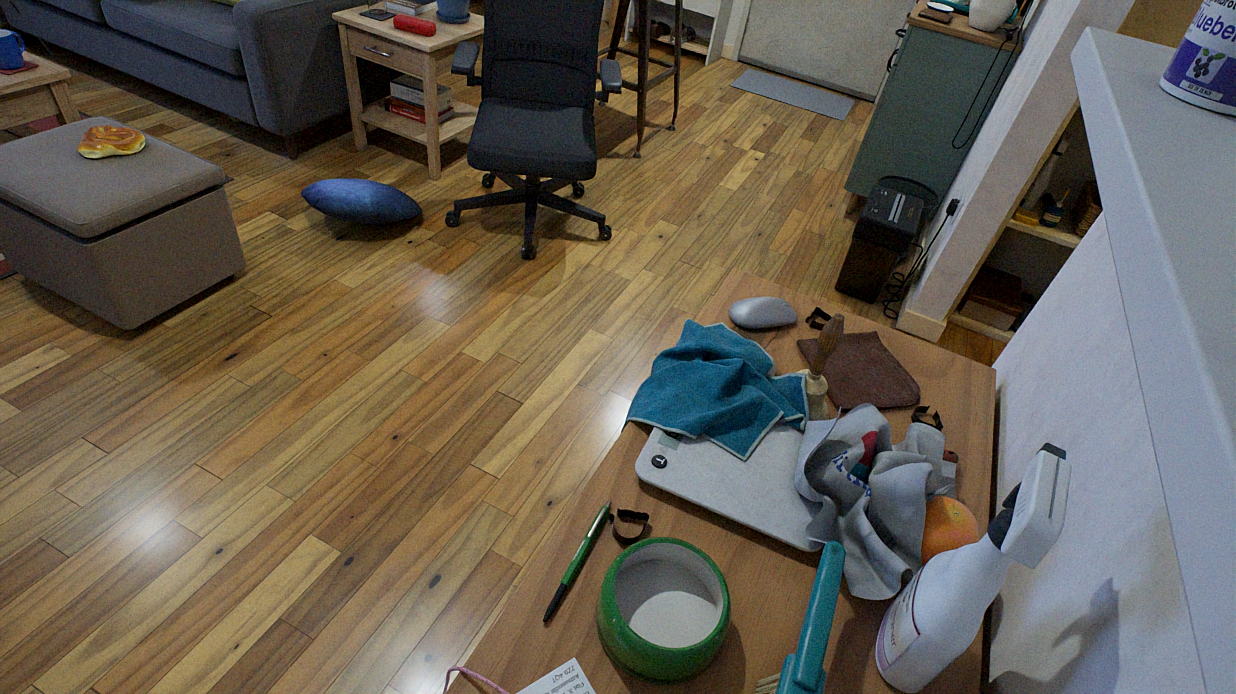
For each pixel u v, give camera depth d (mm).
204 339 1892
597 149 3178
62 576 1352
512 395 1908
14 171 1699
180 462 1587
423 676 1312
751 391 818
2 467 1509
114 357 1795
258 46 2323
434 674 1318
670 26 4565
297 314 2025
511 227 2561
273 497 1554
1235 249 220
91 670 1235
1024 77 2065
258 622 1342
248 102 2532
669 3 4206
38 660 1234
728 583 662
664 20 4560
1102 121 333
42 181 1683
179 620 1322
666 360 896
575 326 2178
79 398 1680
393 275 2235
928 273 2308
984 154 2205
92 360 1776
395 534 1531
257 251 2223
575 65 2475
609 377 2023
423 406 1828
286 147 2759
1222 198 253
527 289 2287
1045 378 839
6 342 1778
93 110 2749
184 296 1930
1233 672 117
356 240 2351
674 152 3281
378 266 2259
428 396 1858
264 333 1945
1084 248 900
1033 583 645
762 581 669
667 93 3862
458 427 1792
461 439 1763
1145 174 260
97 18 2614
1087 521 596
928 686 614
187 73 2589
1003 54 2436
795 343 967
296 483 1591
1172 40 2035
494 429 1805
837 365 929
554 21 2403
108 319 1822
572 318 2207
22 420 1608
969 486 808
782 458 773
